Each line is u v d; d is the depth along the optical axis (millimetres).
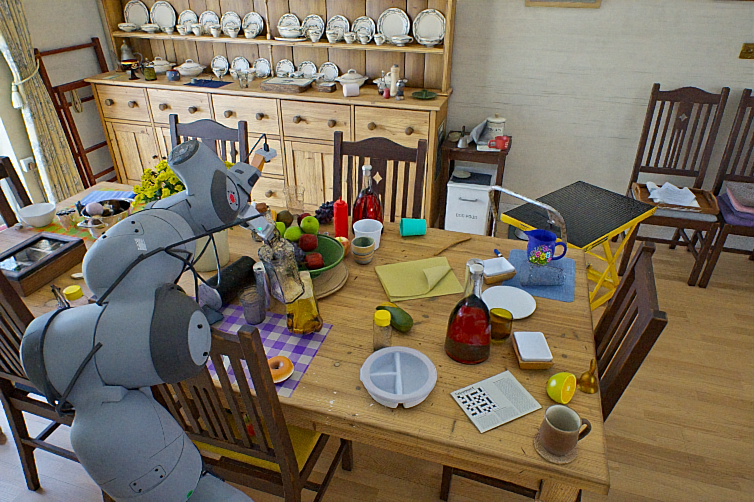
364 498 1883
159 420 604
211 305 1634
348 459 1940
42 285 1753
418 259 1920
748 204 2795
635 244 3551
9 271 1692
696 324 2781
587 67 3178
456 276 1819
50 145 3610
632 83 3149
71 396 586
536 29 3157
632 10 2962
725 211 2954
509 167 3642
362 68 3560
